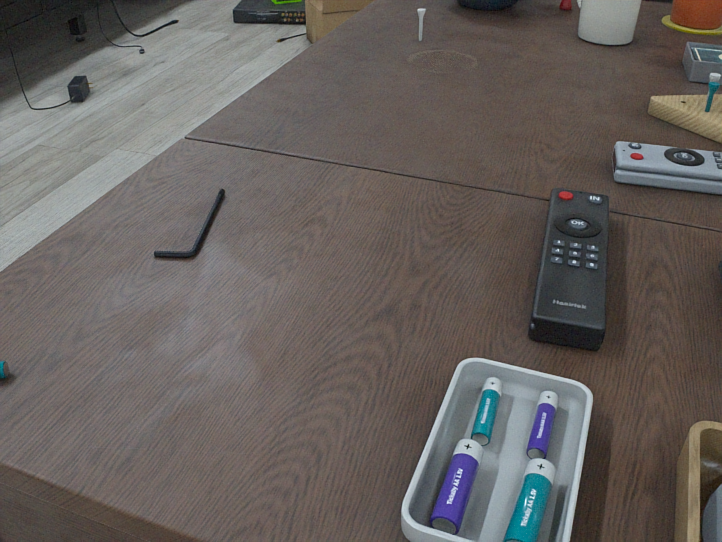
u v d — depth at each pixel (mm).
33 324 453
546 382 390
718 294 478
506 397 395
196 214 566
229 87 2004
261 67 2141
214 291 482
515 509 320
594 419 385
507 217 561
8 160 1634
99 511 346
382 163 639
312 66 852
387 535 327
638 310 464
